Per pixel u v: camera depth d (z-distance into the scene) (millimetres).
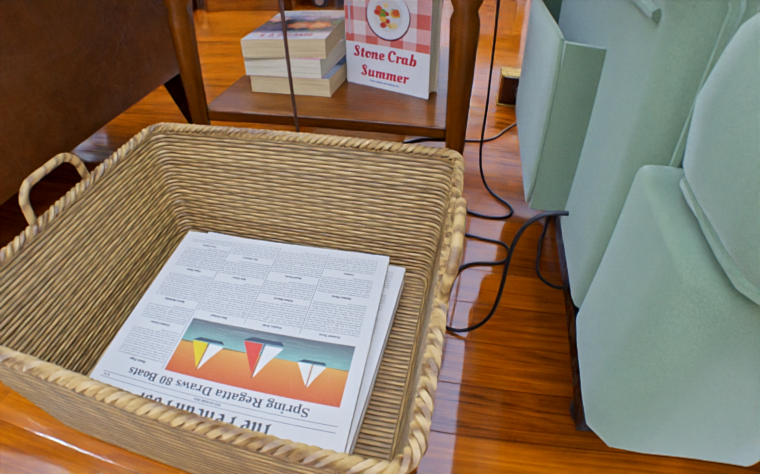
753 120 150
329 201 580
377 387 481
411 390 399
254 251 589
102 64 641
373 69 704
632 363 236
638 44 270
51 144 571
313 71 670
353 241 607
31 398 371
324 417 406
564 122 392
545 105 399
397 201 558
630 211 271
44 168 410
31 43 509
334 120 632
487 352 524
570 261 404
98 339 494
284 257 581
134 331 480
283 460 261
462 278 623
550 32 396
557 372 497
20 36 492
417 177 533
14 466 394
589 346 310
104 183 496
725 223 168
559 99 380
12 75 491
